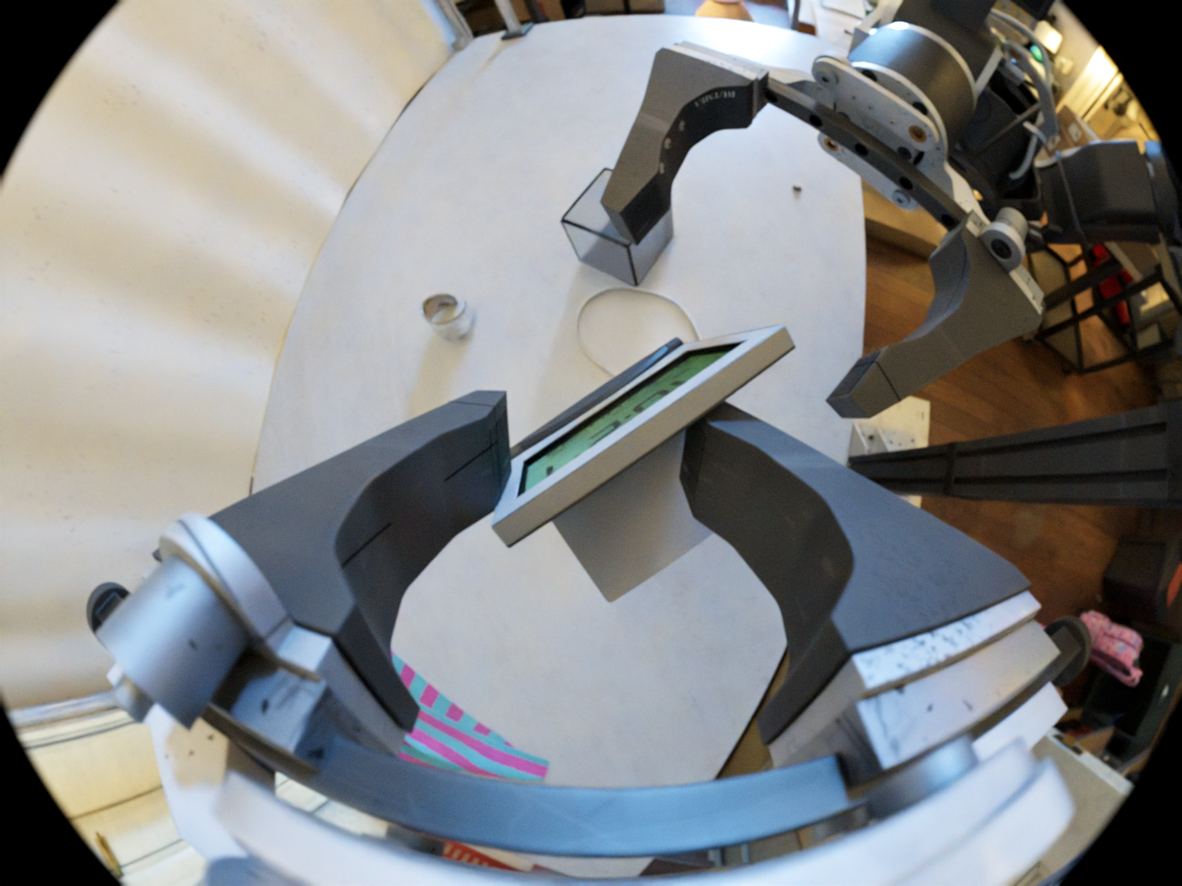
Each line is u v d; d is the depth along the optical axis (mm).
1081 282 374
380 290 446
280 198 383
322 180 445
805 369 316
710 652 311
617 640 333
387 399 421
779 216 333
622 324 361
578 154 397
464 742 355
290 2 156
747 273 337
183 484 356
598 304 369
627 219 106
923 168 74
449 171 446
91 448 183
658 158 95
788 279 326
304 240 469
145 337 248
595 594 342
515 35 469
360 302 454
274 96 266
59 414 123
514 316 390
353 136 449
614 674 329
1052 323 676
